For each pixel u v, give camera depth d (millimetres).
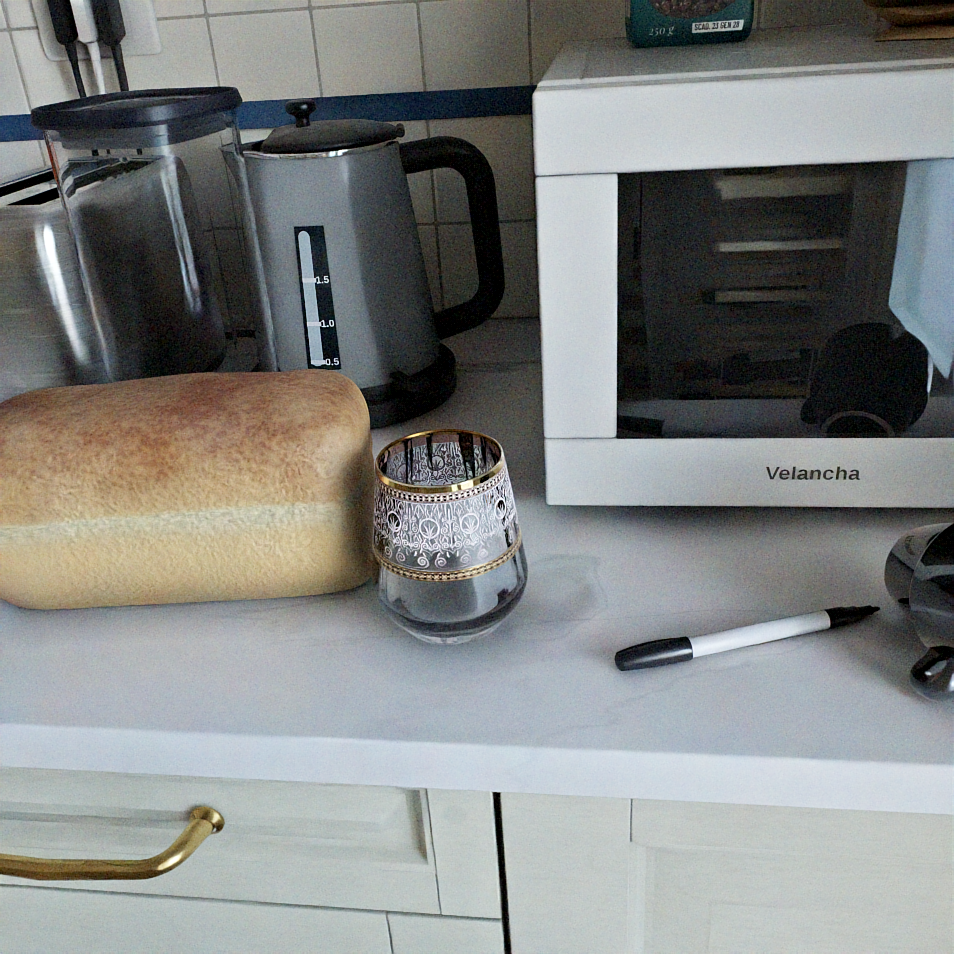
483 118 895
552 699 470
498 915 559
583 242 527
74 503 502
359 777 464
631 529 605
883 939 528
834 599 526
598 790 448
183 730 467
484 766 450
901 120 478
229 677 501
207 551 525
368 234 720
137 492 501
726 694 464
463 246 955
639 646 490
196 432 505
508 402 796
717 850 522
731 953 550
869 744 429
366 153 704
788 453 571
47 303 685
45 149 963
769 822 497
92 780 560
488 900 554
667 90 485
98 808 561
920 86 469
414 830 545
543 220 524
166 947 616
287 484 501
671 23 660
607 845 520
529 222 935
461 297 981
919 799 425
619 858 523
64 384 711
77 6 864
